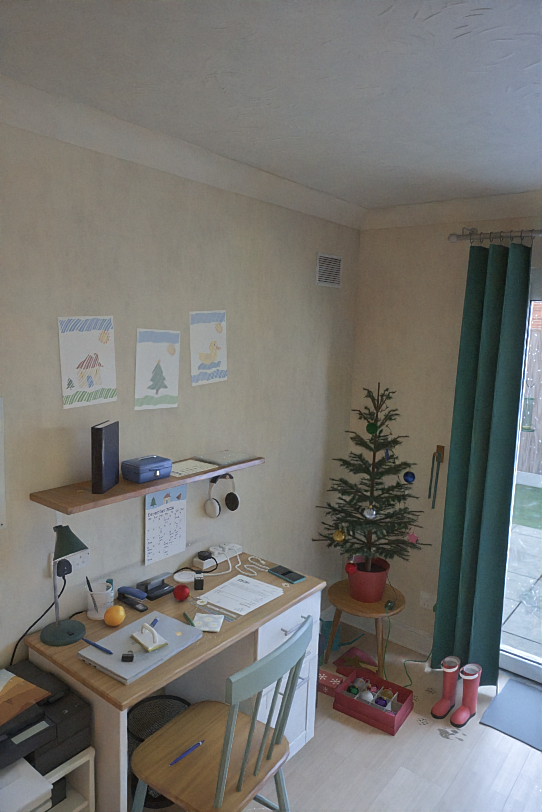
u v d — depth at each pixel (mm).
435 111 1665
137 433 2126
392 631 3279
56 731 1526
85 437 1952
